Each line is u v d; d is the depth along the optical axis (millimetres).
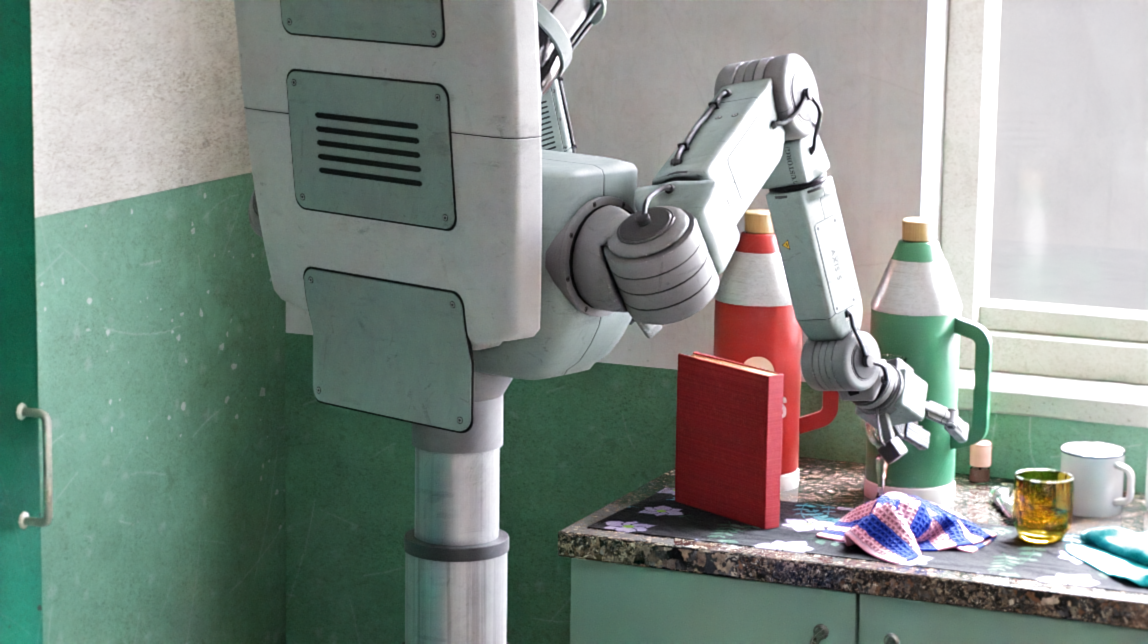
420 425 3206
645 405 4274
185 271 4206
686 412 3830
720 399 3769
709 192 3029
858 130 4074
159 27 4086
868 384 3377
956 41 4098
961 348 4166
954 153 4125
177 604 4265
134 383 4099
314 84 3116
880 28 4037
